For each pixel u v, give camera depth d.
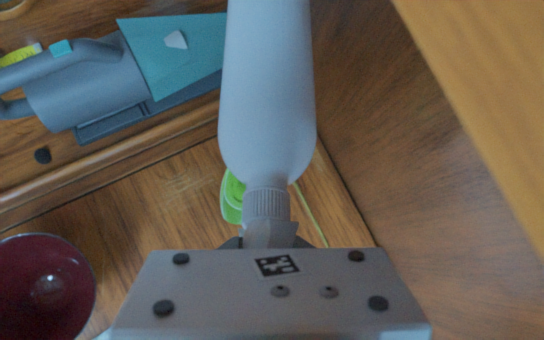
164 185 0.637
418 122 0.413
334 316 0.119
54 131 0.571
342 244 0.657
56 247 0.523
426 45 0.059
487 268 0.418
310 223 0.656
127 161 0.636
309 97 0.255
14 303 0.536
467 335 0.525
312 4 0.504
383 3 0.379
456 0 0.051
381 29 0.399
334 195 0.669
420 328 0.116
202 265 0.146
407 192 0.499
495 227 0.377
